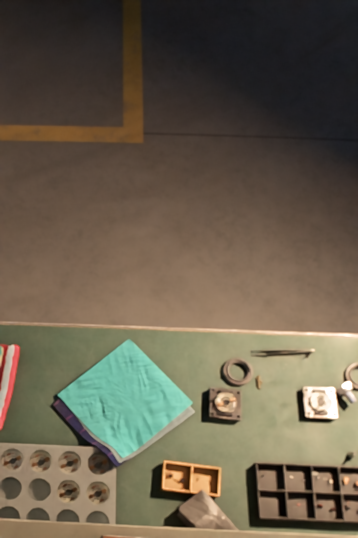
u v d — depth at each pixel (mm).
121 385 1114
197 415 1094
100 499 1045
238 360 1118
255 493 1037
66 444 1087
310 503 1029
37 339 1159
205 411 1096
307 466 1043
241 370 1120
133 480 1059
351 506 1024
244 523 1026
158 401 1100
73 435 1092
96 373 1124
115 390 1111
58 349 1150
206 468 1049
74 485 1055
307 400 1082
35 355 1148
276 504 1031
